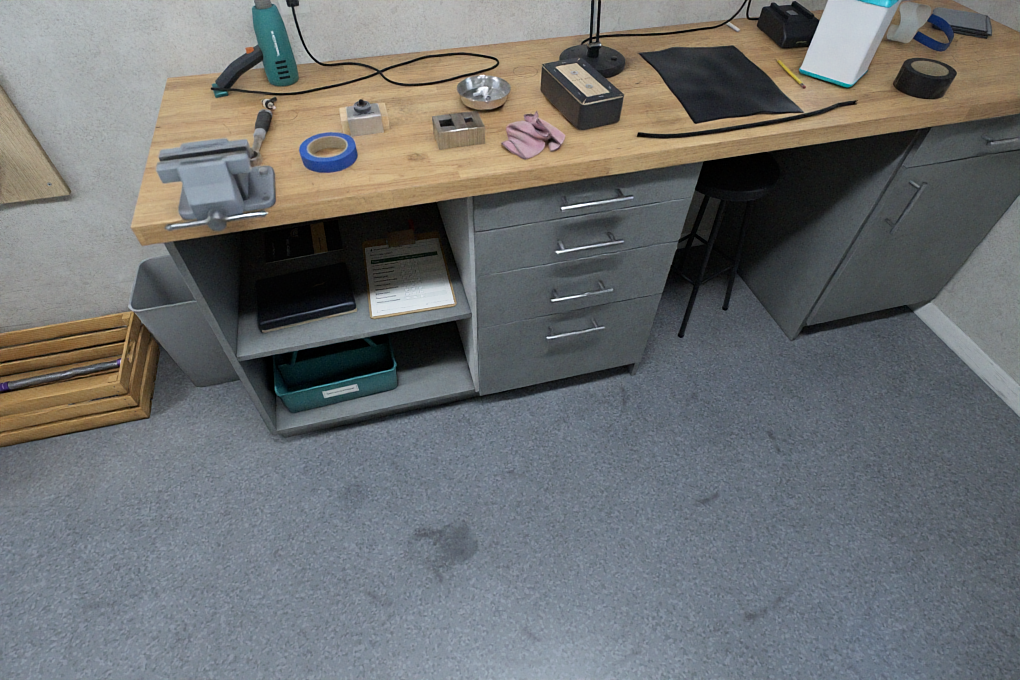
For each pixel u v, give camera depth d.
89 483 1.673
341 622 1.434
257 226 1.097
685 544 1.570
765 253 2.096
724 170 1.663
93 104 1.429
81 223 1.647
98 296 1.840
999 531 1.601
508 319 1.530
